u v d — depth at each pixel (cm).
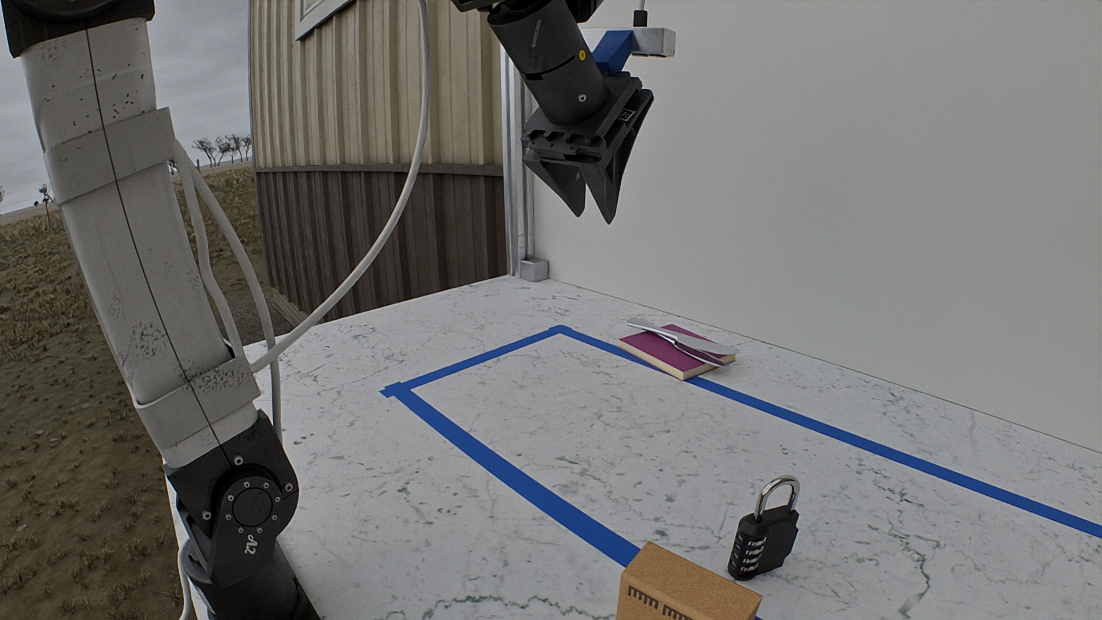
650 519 37.9
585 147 38.7
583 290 92.7
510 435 49.7
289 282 277.1
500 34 33.2
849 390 55.2
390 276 166.9
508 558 34.3
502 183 112.6
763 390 56.5
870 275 55.5
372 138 154.9
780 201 62.3
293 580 28.8
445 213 132.6
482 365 64.5
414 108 132.2
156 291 18.2
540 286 95.3
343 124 170.5
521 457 46.2
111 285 16.5
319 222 211.4
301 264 247.1
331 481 41.9
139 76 14.9
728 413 52.2
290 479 24.4
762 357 64.8
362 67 148.6
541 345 70.1
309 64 187.1
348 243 186.1
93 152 14.4
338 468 43.8
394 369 63.5
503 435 49.7
